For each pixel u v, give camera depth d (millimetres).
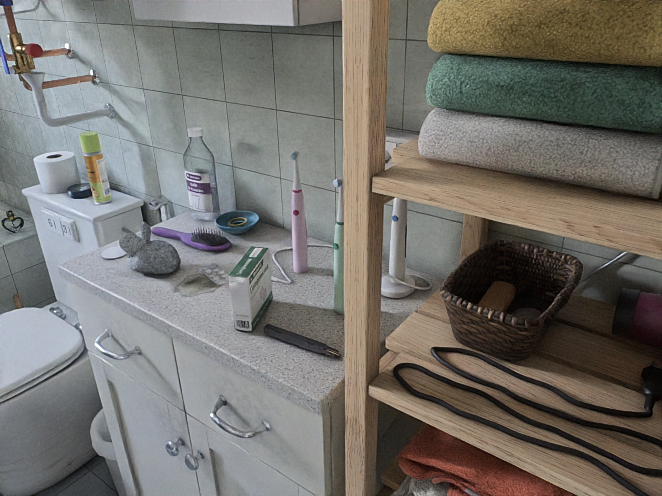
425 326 804
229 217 1260
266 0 839
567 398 655
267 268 927
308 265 1085
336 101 1027
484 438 609
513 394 662
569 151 506
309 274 1052
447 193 520
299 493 885
